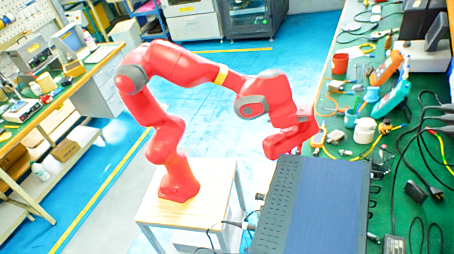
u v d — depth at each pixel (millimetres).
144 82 917
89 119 3158
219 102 2863
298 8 3717
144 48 964
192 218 1291
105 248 2011
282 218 692
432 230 863
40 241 2235
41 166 2464
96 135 2832
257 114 883
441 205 905
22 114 1955
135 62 901
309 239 638
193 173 1365
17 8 2362
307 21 3541
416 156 1049
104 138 2947
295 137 944
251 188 2023
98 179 2559
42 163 2734
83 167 2745
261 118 2516
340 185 710
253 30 3380
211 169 1468
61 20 2742
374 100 1290
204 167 1492
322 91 1451
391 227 901
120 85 915
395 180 1007
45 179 2506
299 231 657
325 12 3573
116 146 2833
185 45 4071
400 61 1235
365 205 656
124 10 4950
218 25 3574
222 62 3420
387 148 1108
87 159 2817
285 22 3691
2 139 1875
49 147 2870
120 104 2680
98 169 2659
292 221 679
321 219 662
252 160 2204
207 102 2922
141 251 1917
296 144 956
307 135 956
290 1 3699
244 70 3153
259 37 3603
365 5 1949
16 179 2634
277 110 872
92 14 4722
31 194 2448
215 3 3431
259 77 848
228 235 1653
